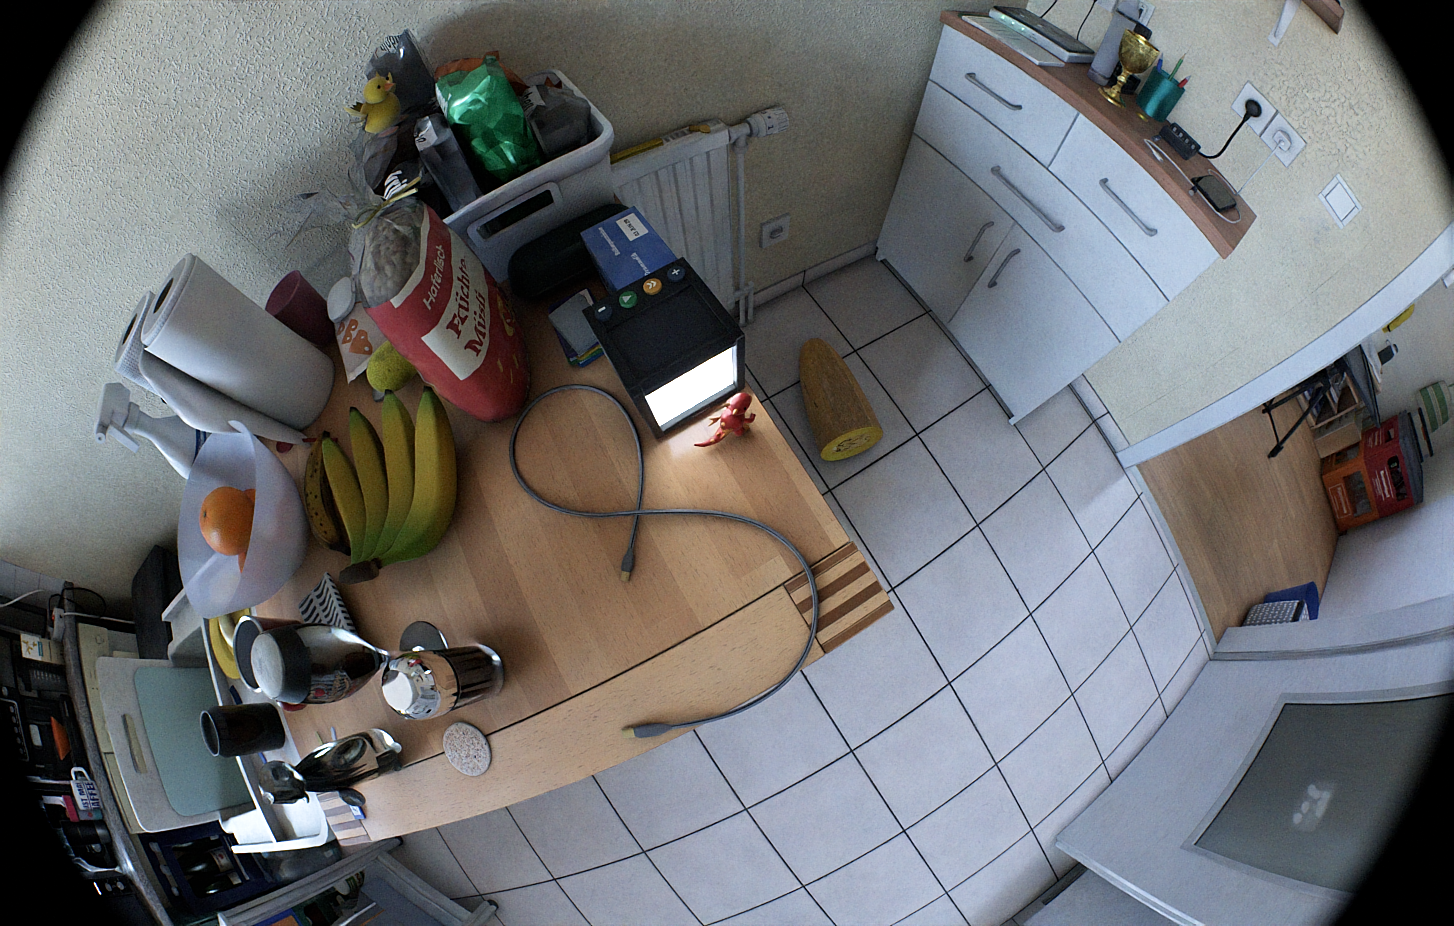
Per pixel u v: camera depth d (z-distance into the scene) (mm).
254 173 300
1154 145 437
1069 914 531
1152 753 767
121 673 215
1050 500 1102
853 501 1130
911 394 1219
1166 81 394
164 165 176
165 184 195
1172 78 403
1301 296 383
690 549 371
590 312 338
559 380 427
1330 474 933
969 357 1252
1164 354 833
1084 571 1030
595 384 423
